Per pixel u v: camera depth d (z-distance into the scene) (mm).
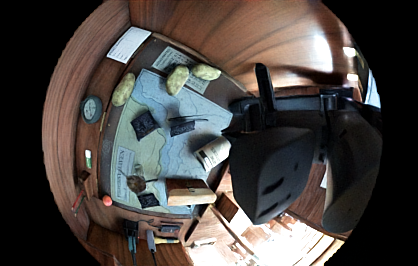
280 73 253
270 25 118
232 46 239
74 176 120
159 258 225
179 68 258
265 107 102
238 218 1327
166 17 156
